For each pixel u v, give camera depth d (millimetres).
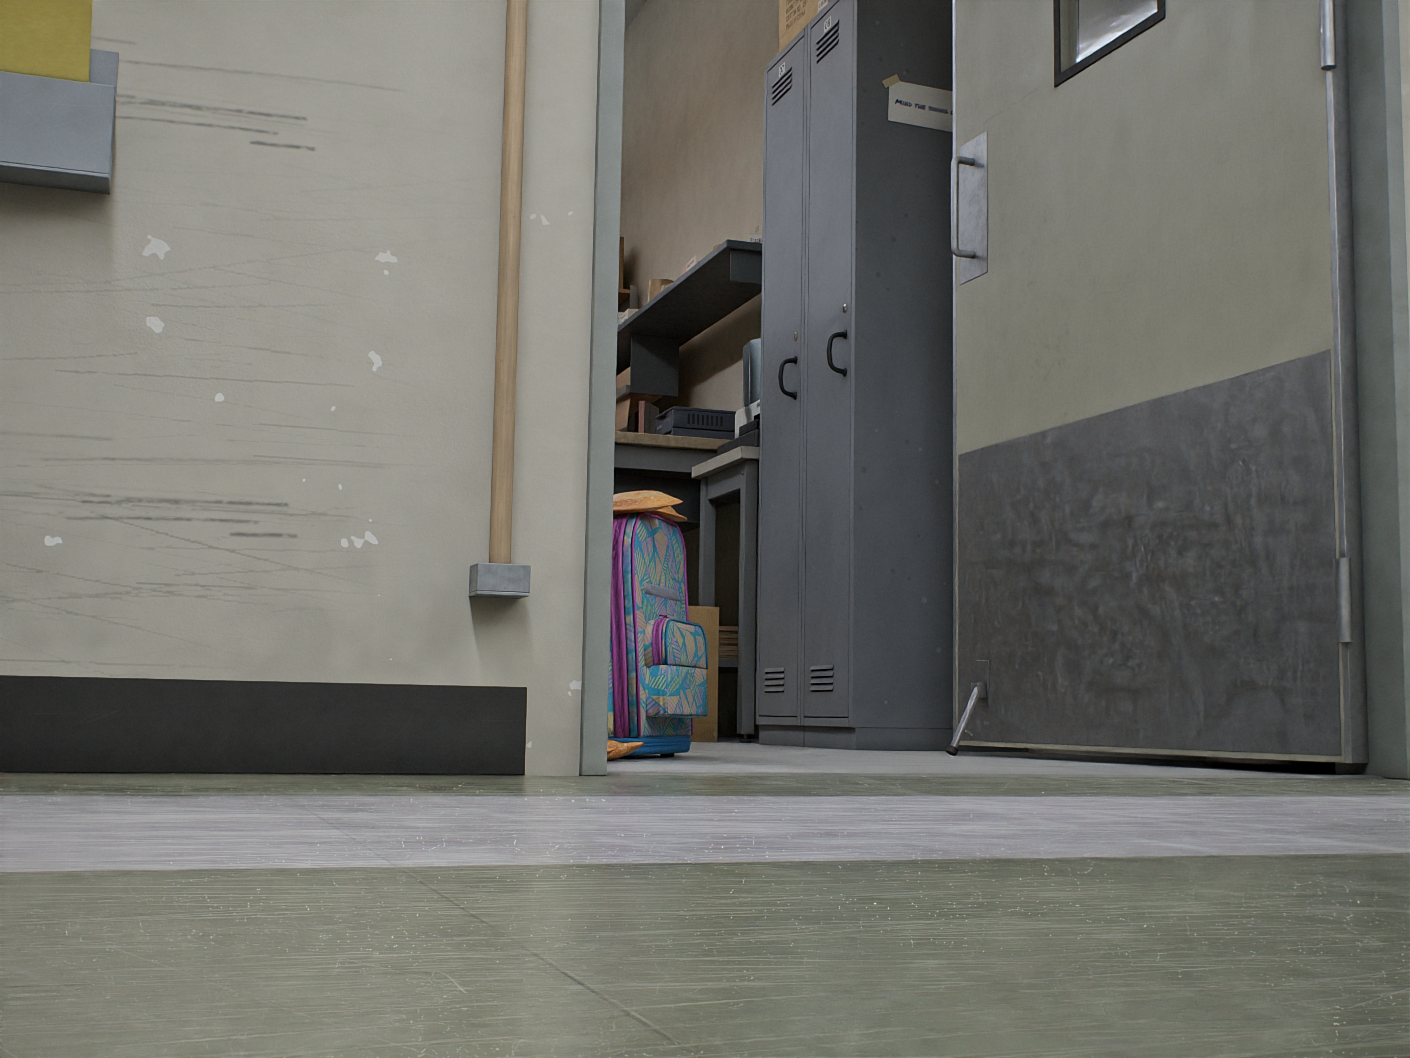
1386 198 2319
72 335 1722
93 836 884
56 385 1712
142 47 1777
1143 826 1124
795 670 3902
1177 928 569
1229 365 2577
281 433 1783
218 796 1298
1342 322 2356
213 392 1764
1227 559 2553
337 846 847
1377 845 983
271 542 1767
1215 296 2619
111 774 1646
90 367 1725
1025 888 695
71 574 1697
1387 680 2265
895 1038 365
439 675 1812
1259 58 2552
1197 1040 369
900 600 3646
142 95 1772
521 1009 392
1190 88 2712
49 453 1702
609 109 1937
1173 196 2738
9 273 1708
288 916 559
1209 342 2627
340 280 1822
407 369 1836
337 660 1778
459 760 1807
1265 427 2488
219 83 1800
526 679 1844
